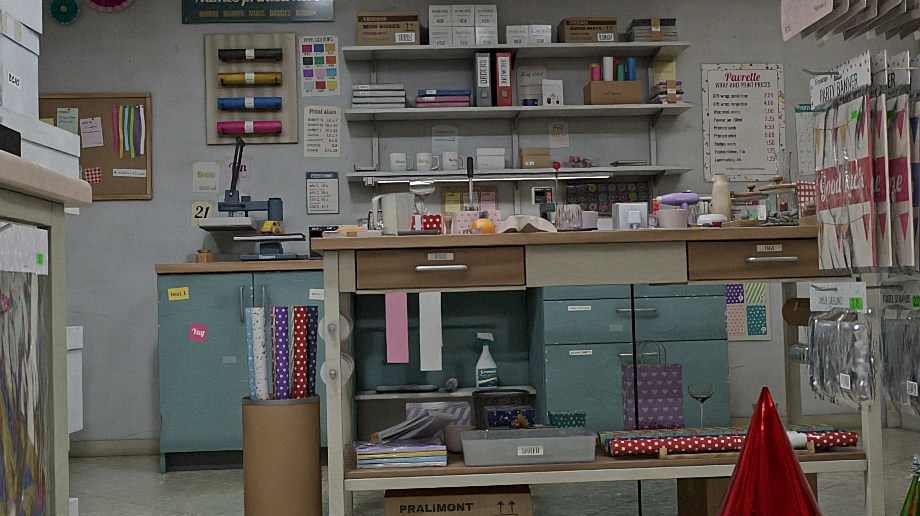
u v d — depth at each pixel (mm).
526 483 3011
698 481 3372
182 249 5357
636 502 3792
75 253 5325
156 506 3967
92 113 5345
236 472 4690
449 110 5210
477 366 5211
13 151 1366
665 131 5524
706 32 5555
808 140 5566
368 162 5427
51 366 1297
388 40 5219
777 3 5583
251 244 5378
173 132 5374
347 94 5433
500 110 5230
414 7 5469
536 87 5491
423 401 5402
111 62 5368
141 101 5362
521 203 5467
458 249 3015
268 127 5313
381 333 5338
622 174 5434
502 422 3466
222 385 4725
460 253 3015
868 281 3080
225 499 4067
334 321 2985
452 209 5434
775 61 5572
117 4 5367
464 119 5464
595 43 5264
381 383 5329
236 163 5386
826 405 5524
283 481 3441
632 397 3527
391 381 5332
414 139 5445
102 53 5367
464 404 3498
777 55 5573
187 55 5392
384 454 3057
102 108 5349
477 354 5362
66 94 5333
